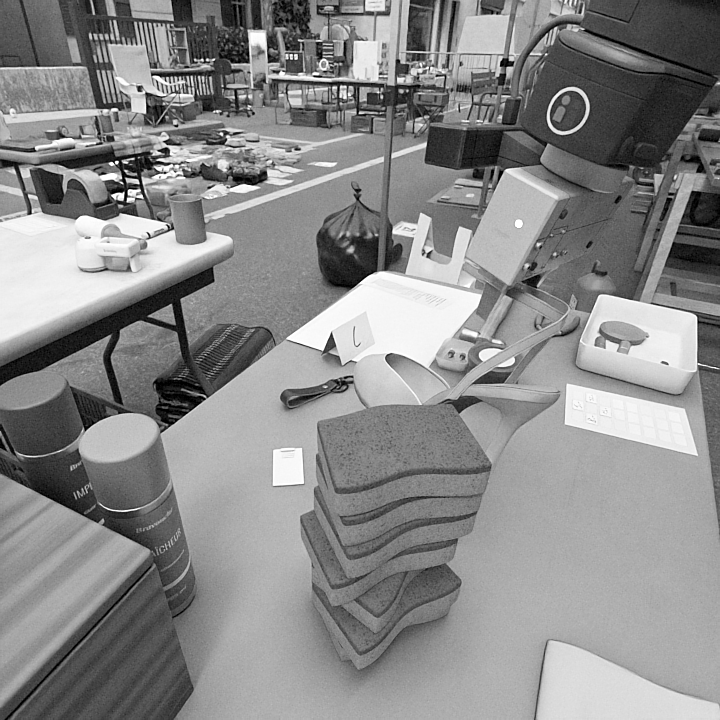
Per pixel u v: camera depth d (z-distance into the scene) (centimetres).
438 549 35.3
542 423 63.7
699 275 288.5
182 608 41.1
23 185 281.7
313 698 36.2
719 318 244.3
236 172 477.3
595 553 47.3
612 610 42.5
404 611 36.5
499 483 54.7
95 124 293.7
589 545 48.0
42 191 131.9
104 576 26.1
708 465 57.9
